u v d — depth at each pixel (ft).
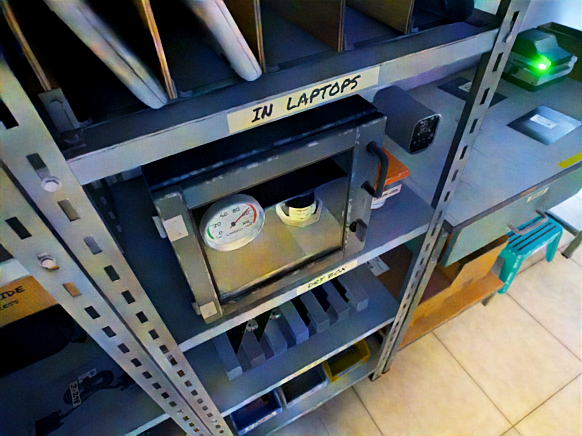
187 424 2.515
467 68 3.863
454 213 2.432
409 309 3.274
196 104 1.142
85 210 1.086
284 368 2.936
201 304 1.717
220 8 0.998
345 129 1.445
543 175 2.647
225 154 1.359
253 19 1.136
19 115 0.845
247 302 1.901
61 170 0.974
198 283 1.605
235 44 1.082
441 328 4.790
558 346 4.548
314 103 1.257
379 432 3.998
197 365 2.984
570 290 5.075
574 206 6.159
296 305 3.229
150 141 1.059
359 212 1.859
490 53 1.524
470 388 4.262
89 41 0.907
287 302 3.166
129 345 1.617
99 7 1.083
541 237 4.869
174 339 1.846
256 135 1.434
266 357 2.985
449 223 2.376
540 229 4.958
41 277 1.163
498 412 4.074
